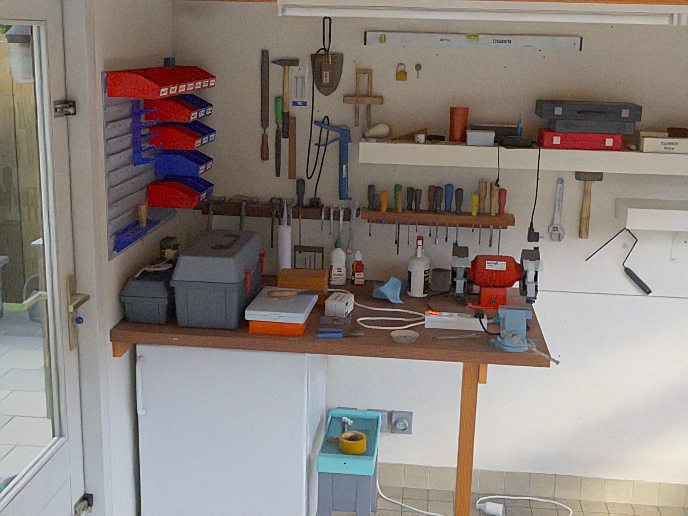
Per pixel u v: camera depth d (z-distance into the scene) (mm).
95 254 2746
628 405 3594
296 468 3114
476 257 3238
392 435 3727
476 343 2865
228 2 3385
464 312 3187
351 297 3162
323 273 3277
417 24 3334
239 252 2956
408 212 3430
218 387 3073
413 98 3398
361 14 2801
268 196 3544
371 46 3369
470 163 3214
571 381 3595
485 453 3704
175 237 3462
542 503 3666
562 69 3319
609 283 3487
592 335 3542
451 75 3364
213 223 3592
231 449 3122
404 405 3691
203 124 3446
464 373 2843
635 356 3544
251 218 3572
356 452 3156
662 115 3321
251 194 3549
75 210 2714
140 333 2891
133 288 2927
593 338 3544
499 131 3300
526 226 3468
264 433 3095
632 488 3669
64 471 2764
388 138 3375
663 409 3583
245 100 3465
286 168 3510
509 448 3688
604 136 3165
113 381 2963
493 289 3223
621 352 3546
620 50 3283
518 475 3705
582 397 3606
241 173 3533
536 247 3232
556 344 3565
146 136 3062
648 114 3325
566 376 3592
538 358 2776
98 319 2798
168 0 3363
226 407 3087
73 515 2853
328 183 3507
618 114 3145
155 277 2974
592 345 3551
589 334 3542
